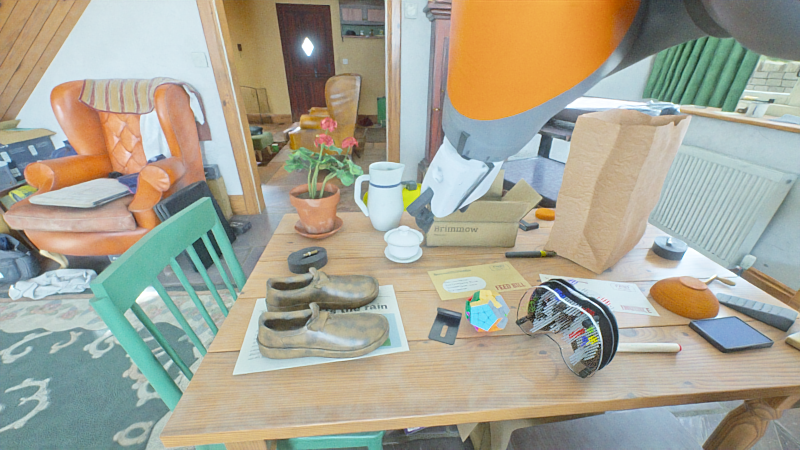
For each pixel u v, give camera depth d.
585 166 0.744
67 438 1.120
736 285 0.763
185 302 1.747
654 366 0.552
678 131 0.711
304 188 0.952
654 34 0.245
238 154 2.504
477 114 0.282
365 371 0.530
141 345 0.581
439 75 2.195
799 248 1.669
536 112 0.265
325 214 0.893
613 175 0.701
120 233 1.757
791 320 0.619
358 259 0.825
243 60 5.980
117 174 2.125
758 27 0.125
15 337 1.508
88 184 1.909
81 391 1.276
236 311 0.647
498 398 0.493
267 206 2.917
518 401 0.489
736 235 1.860
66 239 1.731
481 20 0.219
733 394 0.519
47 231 1.737
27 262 1.850
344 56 6.105
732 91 1.878
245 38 5.819
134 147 2.137
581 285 0.746
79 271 1.861
